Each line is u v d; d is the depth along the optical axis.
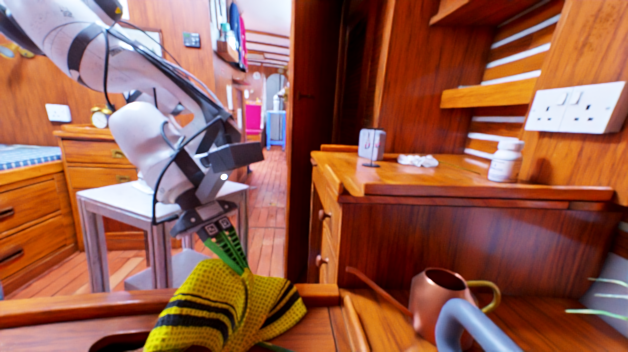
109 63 0.498
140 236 1.689
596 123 0.553
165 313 0.381
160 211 0.795
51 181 1.522
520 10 0.894
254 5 2.828
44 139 1.800
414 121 1.091
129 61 0.505
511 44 0.937
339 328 0.464
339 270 0.556
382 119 1.079
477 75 1.063
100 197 0.894
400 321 0.489
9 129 1.776
